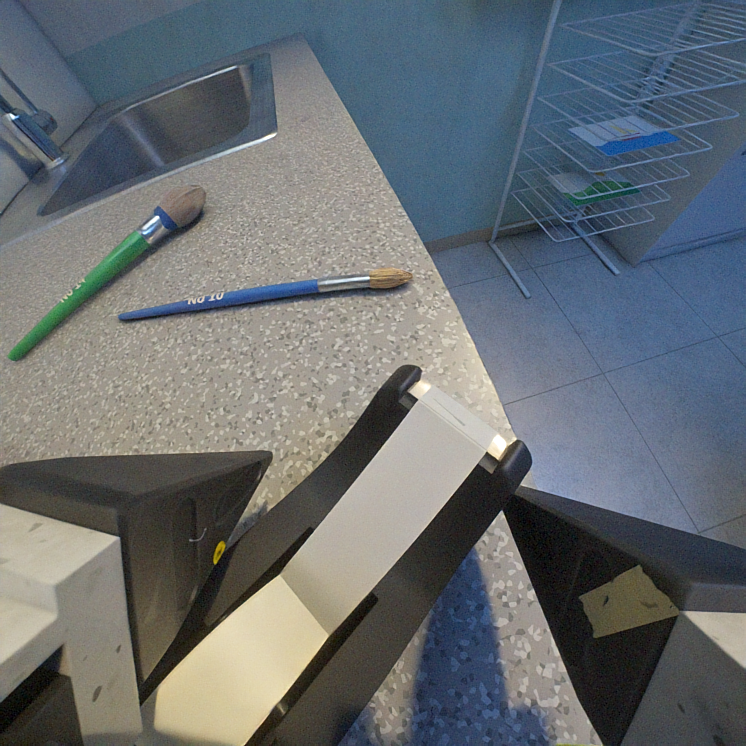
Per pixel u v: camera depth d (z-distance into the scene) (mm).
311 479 85
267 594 59
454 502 67
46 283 241
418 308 154
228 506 64
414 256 172
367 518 62
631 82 829
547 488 862
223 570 71
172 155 627
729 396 876
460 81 767
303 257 187
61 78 518
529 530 65
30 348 193
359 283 158
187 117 573
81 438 151
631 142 747
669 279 1130
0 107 341
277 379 147
